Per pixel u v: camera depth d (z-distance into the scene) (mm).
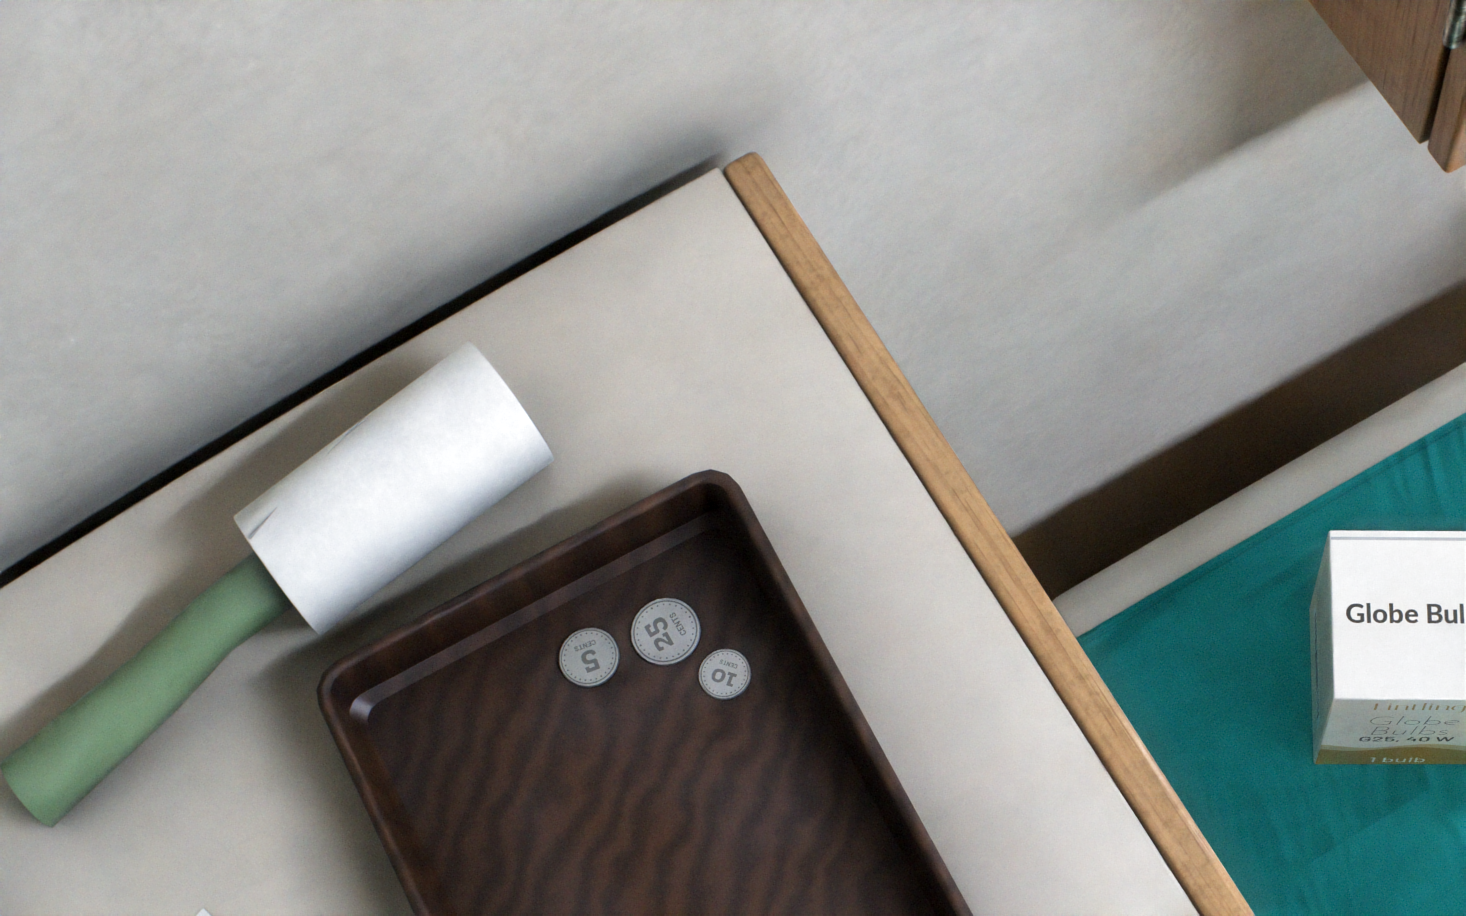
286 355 897
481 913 845
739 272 913
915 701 871
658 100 893
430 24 775
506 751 860
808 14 899
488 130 848
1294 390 1572
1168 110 1132
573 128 878
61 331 798
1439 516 1358
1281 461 1684
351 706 860
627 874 849
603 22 830
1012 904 852
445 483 845
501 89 831
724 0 860
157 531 886
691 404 899
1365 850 1310
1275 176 1264
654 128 909
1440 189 1405
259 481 891
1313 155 1267
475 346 905
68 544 916
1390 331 1574
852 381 902
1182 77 1110
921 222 1097
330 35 750
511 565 883
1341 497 1361
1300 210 1322
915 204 1079
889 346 1191
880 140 1012
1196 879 855
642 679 867
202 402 889
